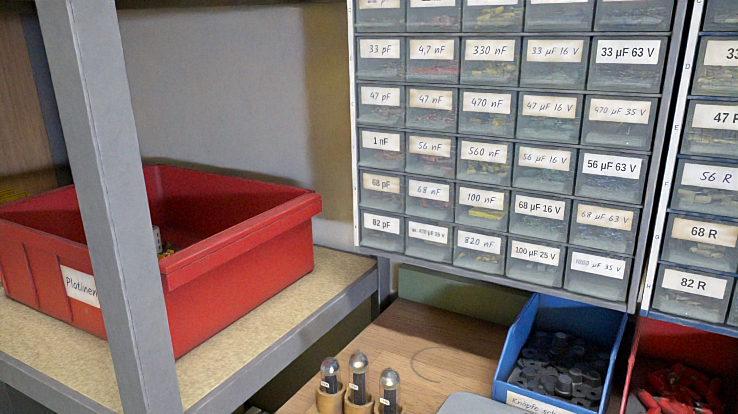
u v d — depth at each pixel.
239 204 0.819
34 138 1.103
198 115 0.925
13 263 0.671
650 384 0.582
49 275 0.632
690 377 0.580
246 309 0.658
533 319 0.667
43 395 0.556
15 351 0.598
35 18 1.065
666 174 0.447
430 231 0.583
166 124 0.974
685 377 0.581
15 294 0.696
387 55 0.546
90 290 0.592
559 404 0.522
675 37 0.415
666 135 0.490
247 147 0.888
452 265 0.586
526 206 0.519
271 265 0.687
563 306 0.662
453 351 0.668
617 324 0.633
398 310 0.763
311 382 0.616
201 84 0.899
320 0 0.714
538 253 0.527
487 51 0.493
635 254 0.481
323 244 0.867
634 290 0.489
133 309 0.420
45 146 1.124
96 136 0.372
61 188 0.773
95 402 0.517
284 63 0.798
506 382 0.589
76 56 0.351
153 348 0.444
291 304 0.685
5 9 1.004
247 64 0.835
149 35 0.927
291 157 0.846
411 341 0.690
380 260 0.779
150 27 0.920
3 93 1.040
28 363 0.576
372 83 0.605
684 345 0.602
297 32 0.770
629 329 0.636
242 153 0.898
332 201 0.831
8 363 0.579
